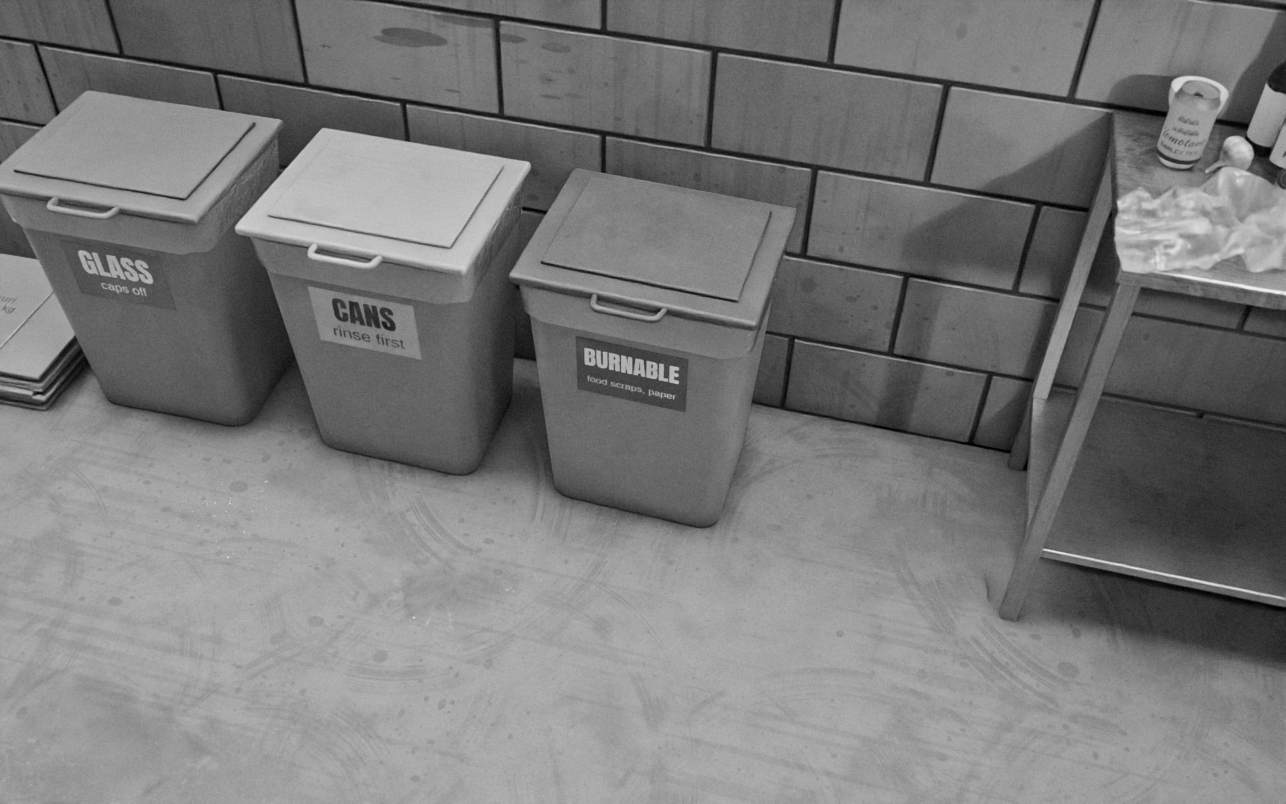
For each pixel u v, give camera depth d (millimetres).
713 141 2257
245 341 2460
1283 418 2337
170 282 2293
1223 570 2088
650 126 2270
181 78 2473
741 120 2214
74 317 2432
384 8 2250
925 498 2466
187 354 2431
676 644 2192
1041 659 2187
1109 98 2015
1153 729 2088
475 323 2228
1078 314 2301
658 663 2161
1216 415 2379
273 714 2067
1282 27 1875
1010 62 2018
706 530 2390
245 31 2360
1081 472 2250
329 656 2155
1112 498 2204
